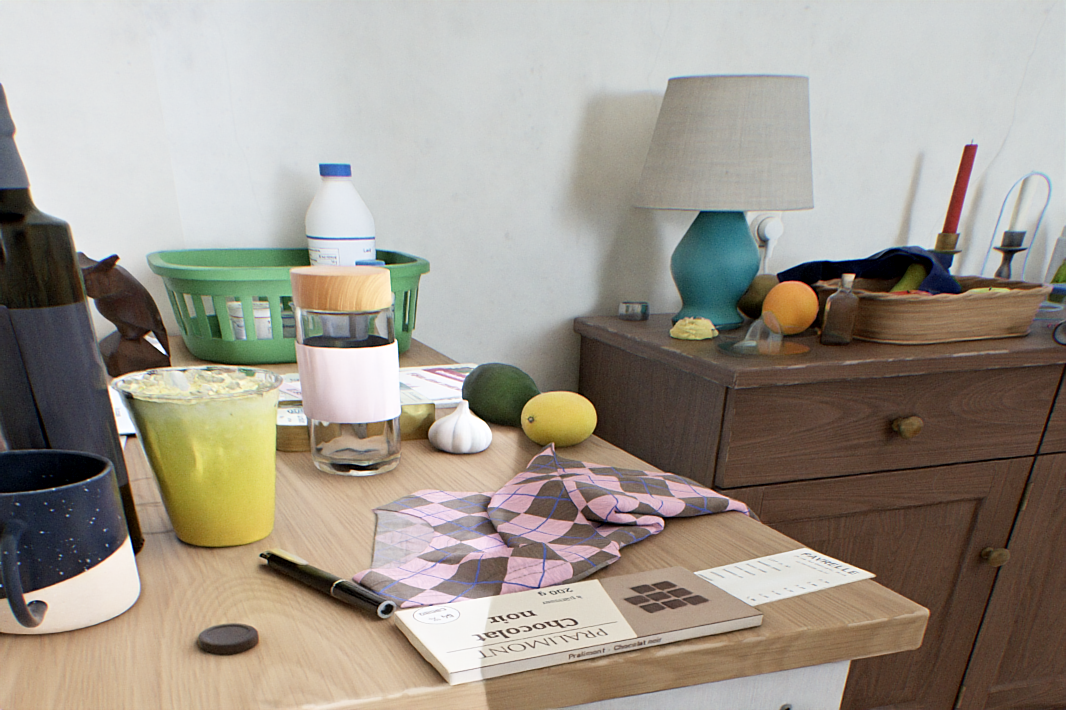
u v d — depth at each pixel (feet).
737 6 4.724
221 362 4.029
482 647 1.656
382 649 1.710
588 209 4.969
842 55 5.008
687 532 2.276
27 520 1.616
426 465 2.756
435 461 2.794
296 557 1.981
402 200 4.656
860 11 4.931
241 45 4.150
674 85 4.284
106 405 1.899
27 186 1.700
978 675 5.532
